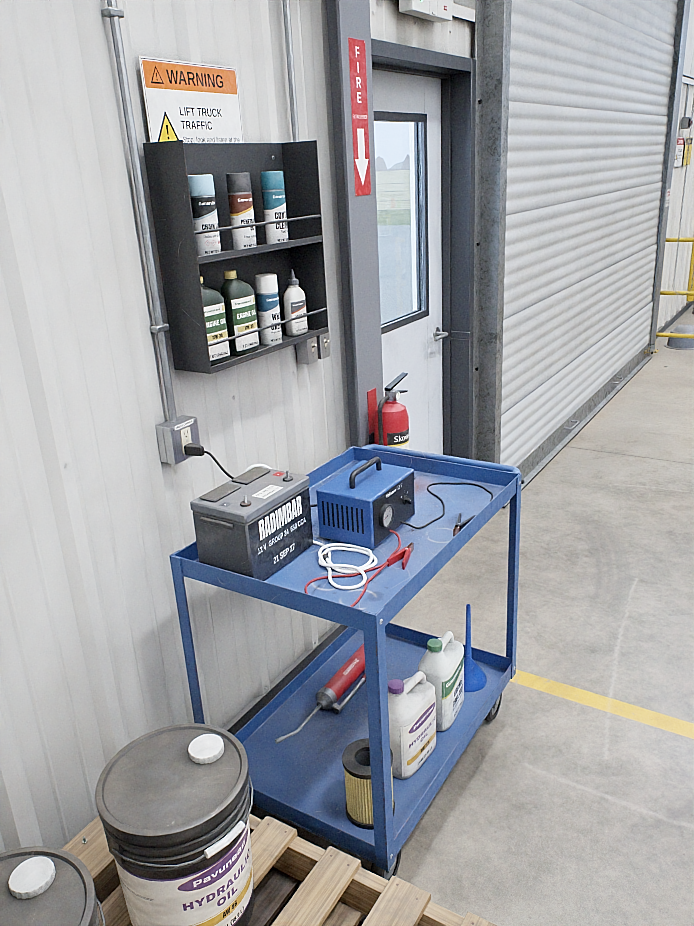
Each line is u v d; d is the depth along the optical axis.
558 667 2.821
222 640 2.435
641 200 5.960
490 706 2.378
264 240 2.282
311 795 2.088
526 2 3.551
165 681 2.231
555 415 4.819
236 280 2.090
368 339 2.696
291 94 2.266
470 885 1.998
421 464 2.460
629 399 5.843
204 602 2.331
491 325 3.722
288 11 2.192
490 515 2.121
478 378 3.842
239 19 2.092
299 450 2.609
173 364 2.069
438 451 3.900
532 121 3.823
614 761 2.376
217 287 2.140
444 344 3.734
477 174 3.465
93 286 1.811
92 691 1.997
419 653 2.664
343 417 2.824
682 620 3.065
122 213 1.828
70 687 1.935
